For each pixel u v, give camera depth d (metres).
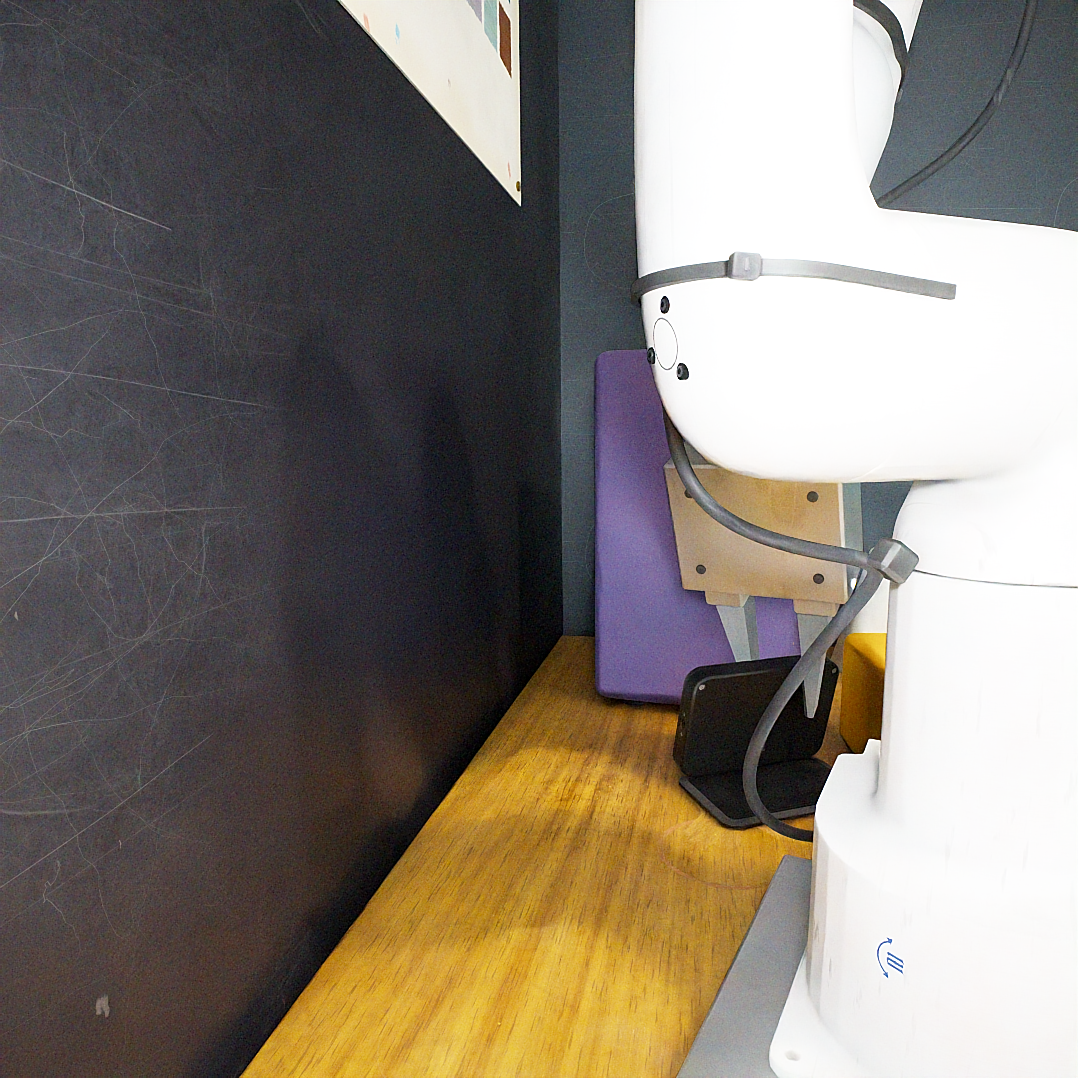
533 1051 0.301
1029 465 0.236
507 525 0.716
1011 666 0.237
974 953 0.230
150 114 0.251
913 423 0.208
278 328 0.331
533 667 0.833
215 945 0.293
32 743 0.211
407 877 0.424
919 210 0.850
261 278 0.318
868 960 0.257
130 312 0.245
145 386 0.253
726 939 0.367
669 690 0.655
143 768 0.255
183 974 0.274
